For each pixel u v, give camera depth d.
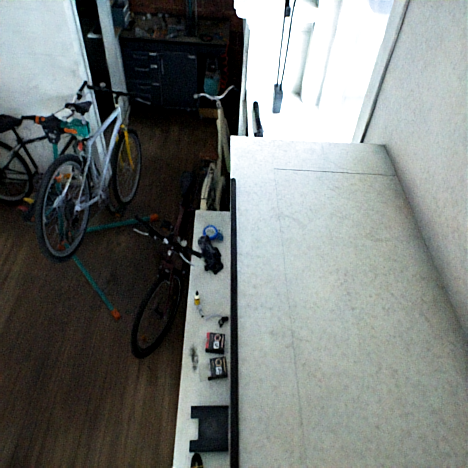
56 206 2.463
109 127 4.822
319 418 0.450
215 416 1.869
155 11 4.815
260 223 0.648
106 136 4.697
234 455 0.408
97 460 2.461
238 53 5.170
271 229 0.640
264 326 0.523
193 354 2.092
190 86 4.793
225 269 2.477
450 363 0.506
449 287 0.573
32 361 2.848
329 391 0.472
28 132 3.672
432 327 0.539
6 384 2.729
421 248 0.635
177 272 2.820
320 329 0.526
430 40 0.647
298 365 0.491
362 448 0.432
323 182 0.729
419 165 0.671
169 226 3.307
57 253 2.417
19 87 3.360
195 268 2.467
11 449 2.471
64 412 2.634
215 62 4.843
